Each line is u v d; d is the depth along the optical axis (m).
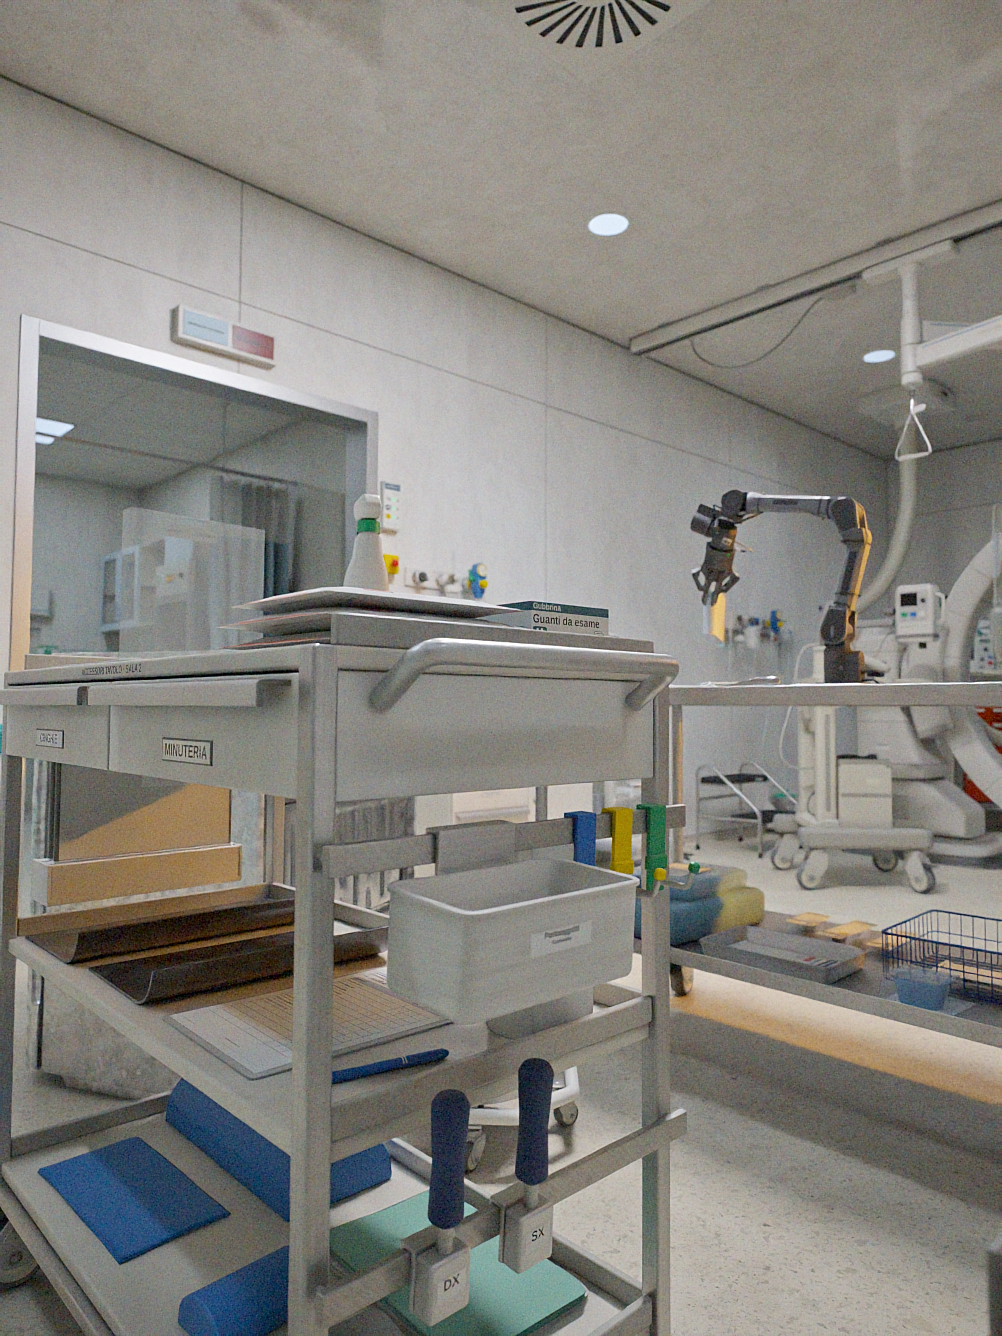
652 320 4.970
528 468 4.744
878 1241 1.441
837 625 2.071
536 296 4.688
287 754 0.745
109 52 2.953
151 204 3.402
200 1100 1.427
